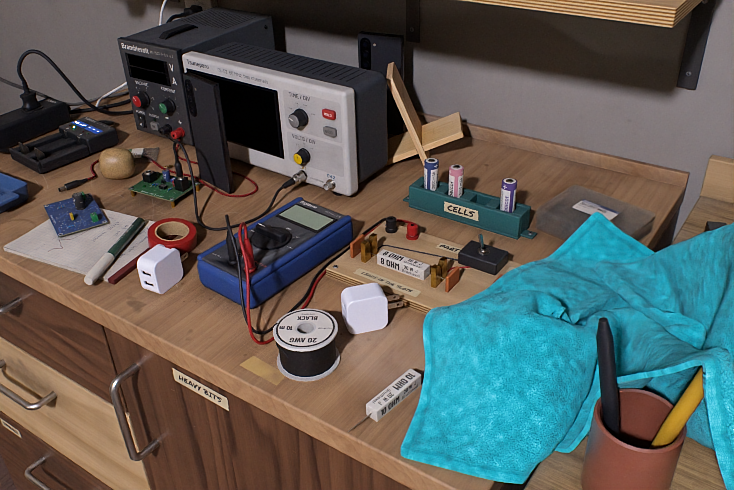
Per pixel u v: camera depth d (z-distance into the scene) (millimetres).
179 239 861
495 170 1030
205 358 709
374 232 876
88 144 1105
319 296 789
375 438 615
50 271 849
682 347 540
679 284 693
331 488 709
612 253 815
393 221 865
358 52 1098
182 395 803
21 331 1001
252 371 691
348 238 864
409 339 723
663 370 485
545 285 757
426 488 588
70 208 956
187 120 1098
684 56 900
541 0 689
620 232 802
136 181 1039
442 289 773
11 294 958
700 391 476
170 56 1051
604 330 497
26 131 1163
